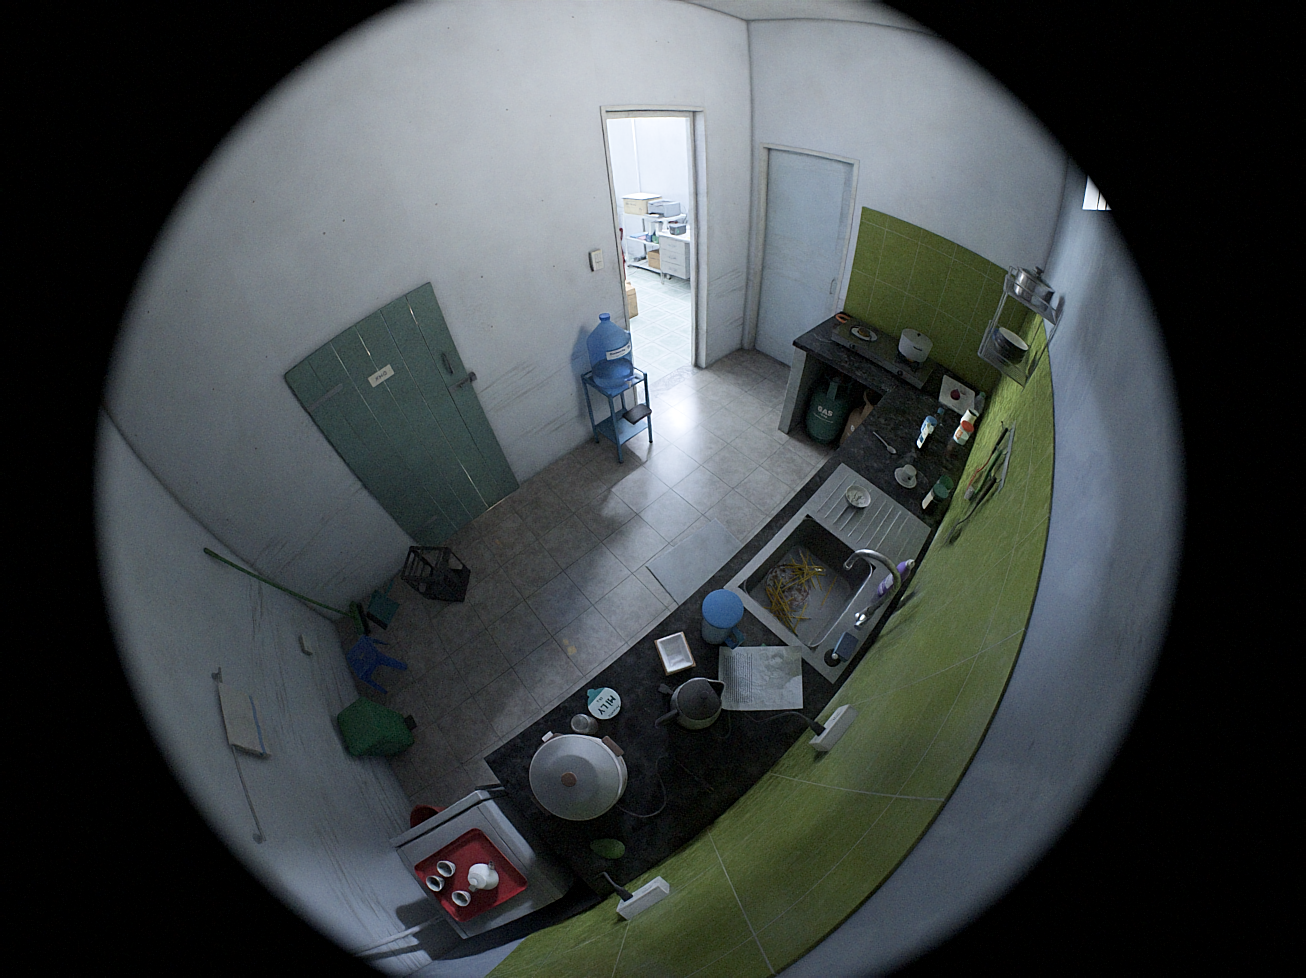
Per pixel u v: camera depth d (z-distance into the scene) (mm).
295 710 1134
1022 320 1373
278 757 805
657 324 4030
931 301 1876
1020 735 186
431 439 1994
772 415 3008
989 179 987
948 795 217
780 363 3449
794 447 2781
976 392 1899
